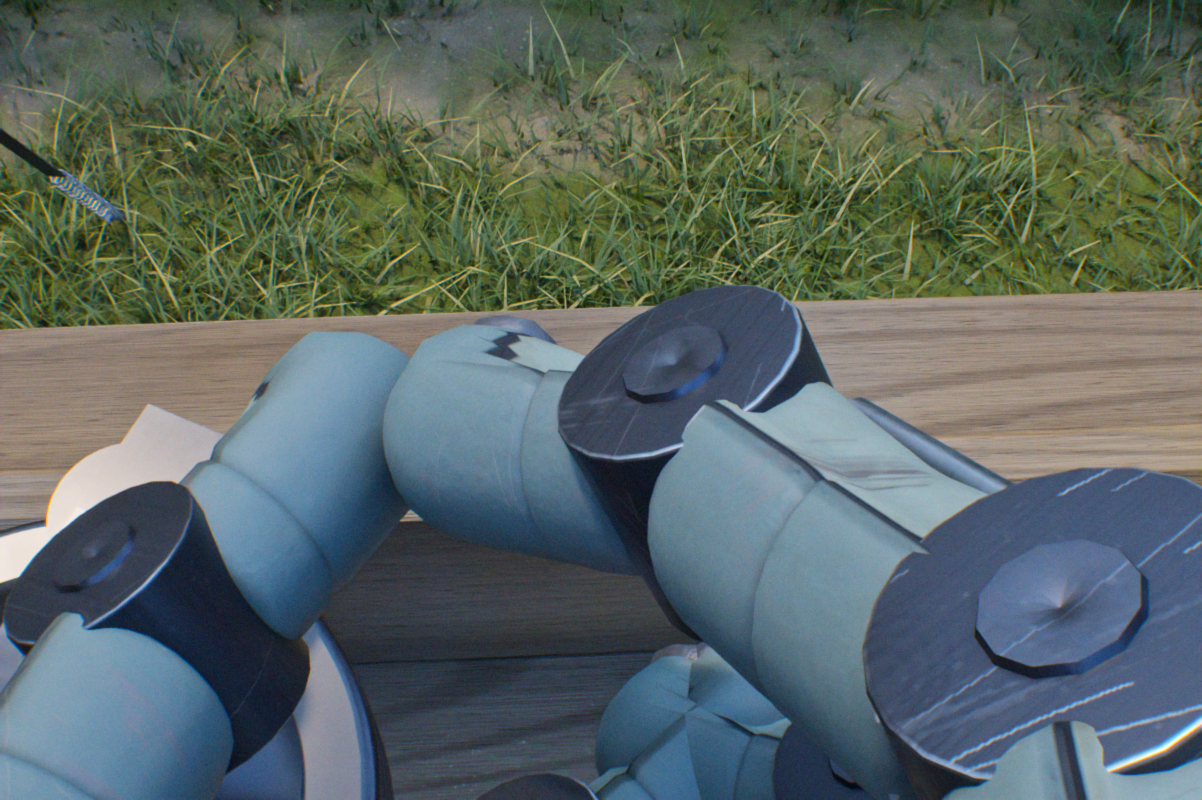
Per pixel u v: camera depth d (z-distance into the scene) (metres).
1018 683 0.059
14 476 0.361
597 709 0.430
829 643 0.070
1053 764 0.055
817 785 0.109
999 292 2.176
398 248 2.228
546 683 0.434
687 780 0.118
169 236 2.202
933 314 0.461
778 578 0.074
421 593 0.396
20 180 2.246
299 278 2.196
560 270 2.189
